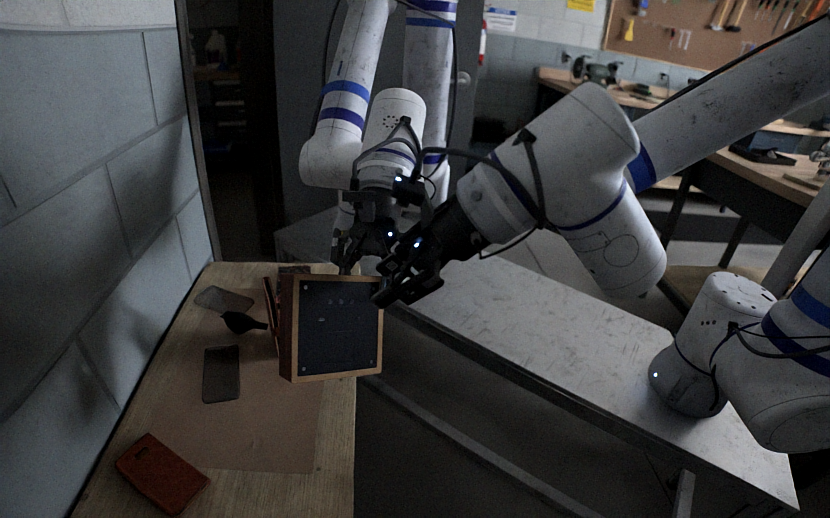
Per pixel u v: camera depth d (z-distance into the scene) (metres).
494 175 0.416
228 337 0.809
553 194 0.400
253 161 1.927
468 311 1.040
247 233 2.436
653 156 0.498
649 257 0.430
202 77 2.511
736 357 0.599
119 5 0.568
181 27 0.783
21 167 0.412
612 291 0.471
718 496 1.095
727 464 0.648
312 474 0.571
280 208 2.077
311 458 0.594
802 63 0.411
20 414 0.410
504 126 3.502
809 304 0.482
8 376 0.396
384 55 1.652
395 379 1.534
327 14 1.540
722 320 0.660
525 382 0.894
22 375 0.416
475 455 1.129
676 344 0.786
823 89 0.418
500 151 0.422
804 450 0.530
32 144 0.426
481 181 0.425
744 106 0.441
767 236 2.928
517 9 2.946
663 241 1.865
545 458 1.249
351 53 0.817
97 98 0.544
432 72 0.985
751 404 0.544
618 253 0.425
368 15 0.836
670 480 1.116
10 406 0.399
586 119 0.364
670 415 0.755
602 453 1.258
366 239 0.636
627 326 1.010
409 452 1.264
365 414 1.386
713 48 3.087
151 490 0.498
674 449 0.696
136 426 0.601
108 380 0.595
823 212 0.999
